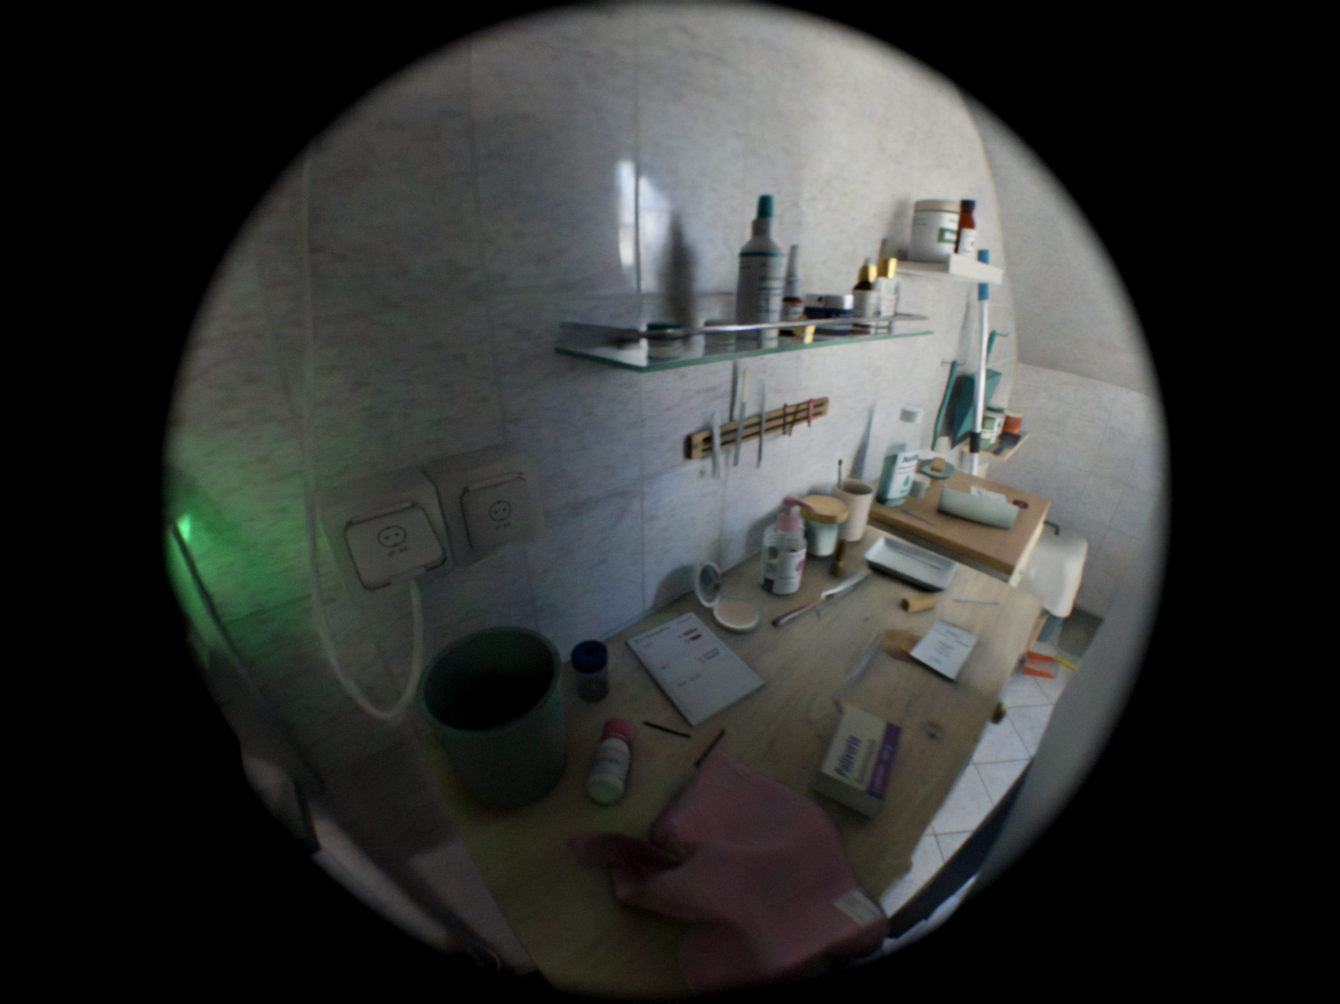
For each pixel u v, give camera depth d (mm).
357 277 275
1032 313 1373
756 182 474
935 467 989
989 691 485
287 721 335
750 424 604
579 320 398
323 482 305
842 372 743
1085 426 1598
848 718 428
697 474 583
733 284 507
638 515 537
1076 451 1650
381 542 277
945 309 973
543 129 315
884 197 653
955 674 506
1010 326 1466
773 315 436
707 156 420
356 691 228
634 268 415
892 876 318
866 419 870
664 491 552
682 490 575
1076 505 1700
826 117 508
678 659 539
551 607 496
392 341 305
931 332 625
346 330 282
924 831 350
